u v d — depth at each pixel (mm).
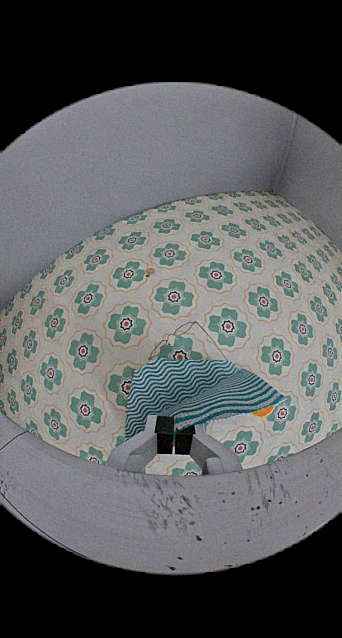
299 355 322
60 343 348
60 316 372
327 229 475
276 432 267
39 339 353
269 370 316
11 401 287
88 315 369
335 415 252
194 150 306
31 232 292
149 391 299
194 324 355
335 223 396
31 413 283
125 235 457
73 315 371
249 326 350
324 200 360
